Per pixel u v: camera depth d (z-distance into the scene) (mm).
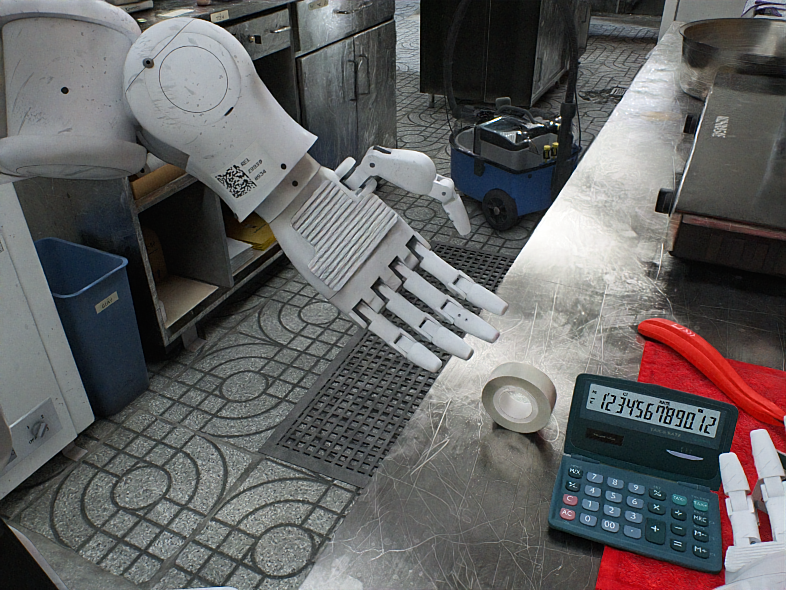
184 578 1372
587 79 4429
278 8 1990
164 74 383
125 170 411
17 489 1573
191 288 2088
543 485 488
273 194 432
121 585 1360
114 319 1682
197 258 2087
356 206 457
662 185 932
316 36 2157
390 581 425
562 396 569
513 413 531
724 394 563
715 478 468
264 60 2148
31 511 1519
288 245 449
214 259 2054
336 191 451
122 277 1669
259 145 406
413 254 482
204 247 2046
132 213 1642
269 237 2314
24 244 1377
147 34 382
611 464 490
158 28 383
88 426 1747
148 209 2074
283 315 2164
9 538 551
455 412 554
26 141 372
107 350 1688
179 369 1940
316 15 2129
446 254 2486
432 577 427
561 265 752
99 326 1642
